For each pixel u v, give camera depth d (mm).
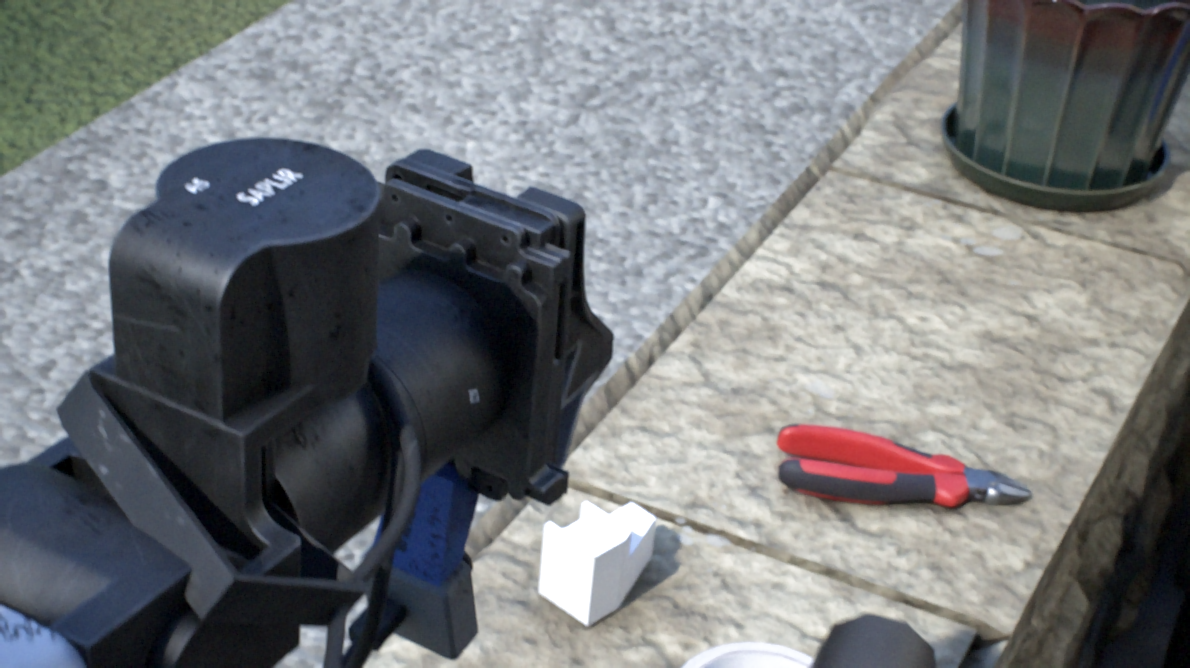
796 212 1649
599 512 1222
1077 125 1633
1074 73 1602
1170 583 2286
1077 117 1629
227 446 545
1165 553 2330
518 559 1267
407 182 662
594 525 1212
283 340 550
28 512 540
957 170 1712
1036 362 1494
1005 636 1250
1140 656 2183
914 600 1266
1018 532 1326
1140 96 1624
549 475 675
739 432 1394
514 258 638
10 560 530
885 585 1272
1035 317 1545
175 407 548
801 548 1295
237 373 541
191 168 560
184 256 529
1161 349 1521
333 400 568
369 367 603
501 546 1276
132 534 536
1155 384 1564
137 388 553
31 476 554
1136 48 1587
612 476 1342
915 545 1307
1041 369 1487
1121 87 1609
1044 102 1628
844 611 1251
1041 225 1662
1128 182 1688
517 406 658
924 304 1549
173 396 548
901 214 1658
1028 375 1479
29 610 525
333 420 593
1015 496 1345
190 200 547
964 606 1261
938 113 1805
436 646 719
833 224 1637
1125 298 1575
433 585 698
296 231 538
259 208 546
